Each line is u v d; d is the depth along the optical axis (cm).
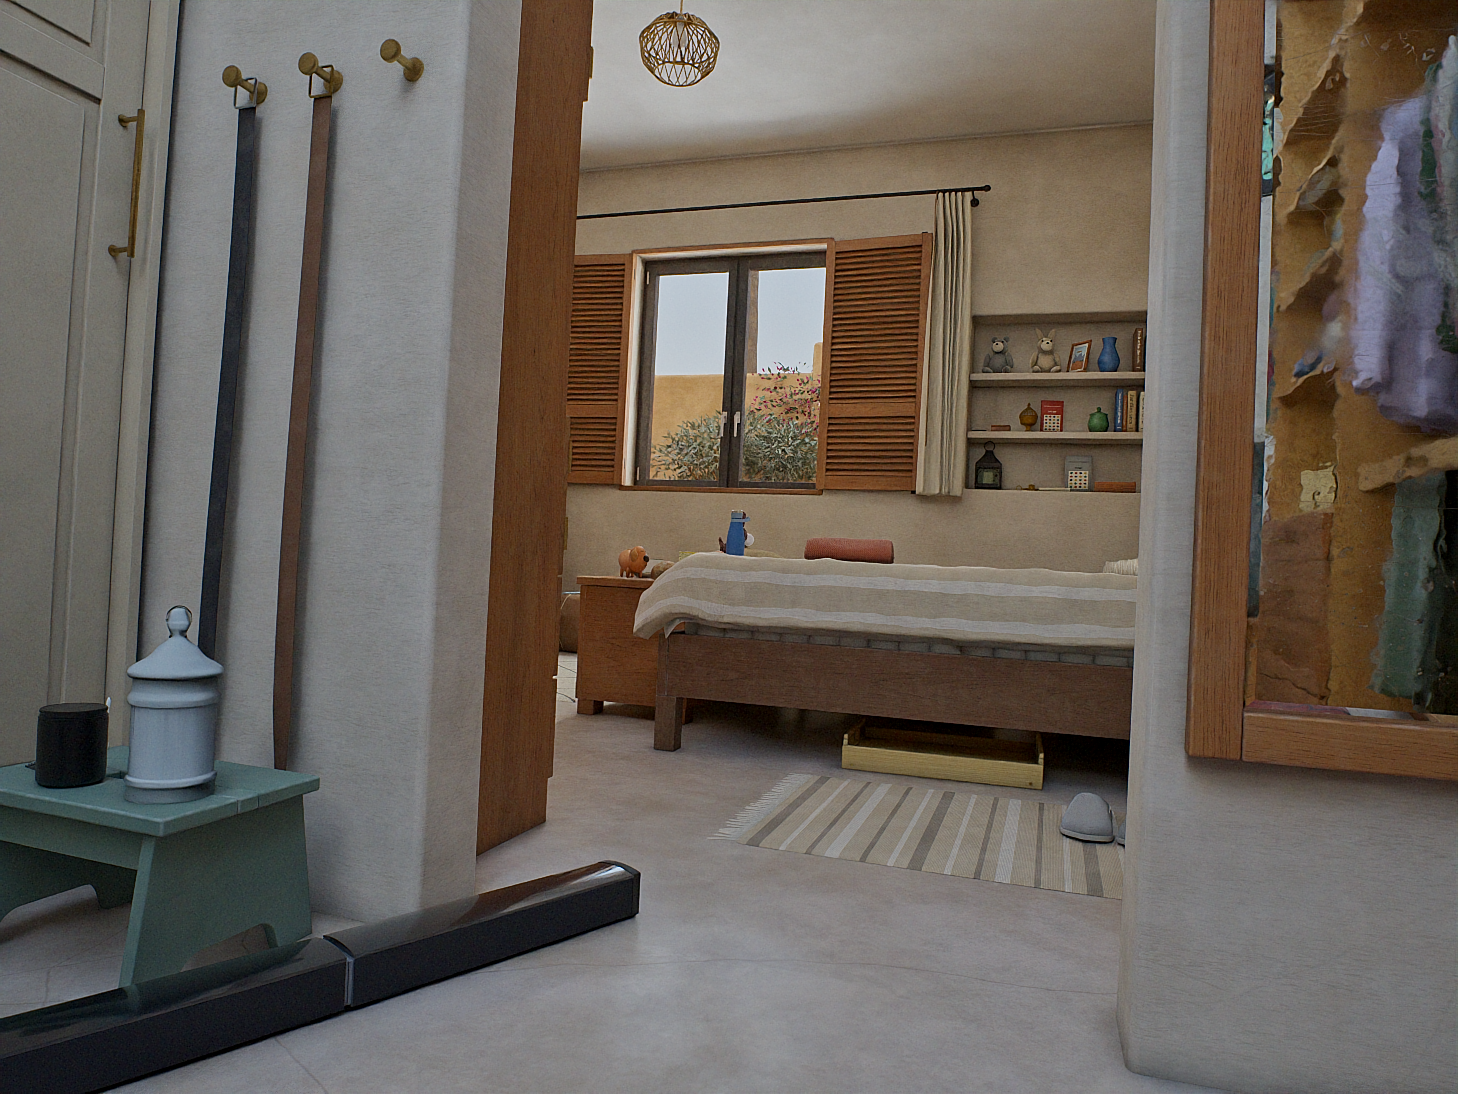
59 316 131.5
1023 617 225.0
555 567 181.8
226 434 135.6
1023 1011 112.0
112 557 140.9
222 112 141.2
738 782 222.2
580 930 128.1
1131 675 218.7
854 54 412.4
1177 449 99.2
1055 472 487.0
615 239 546.4
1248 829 96.0
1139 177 459.6
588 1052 98.2
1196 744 95.1
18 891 115.8
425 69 130.0
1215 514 95.1
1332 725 91.3
